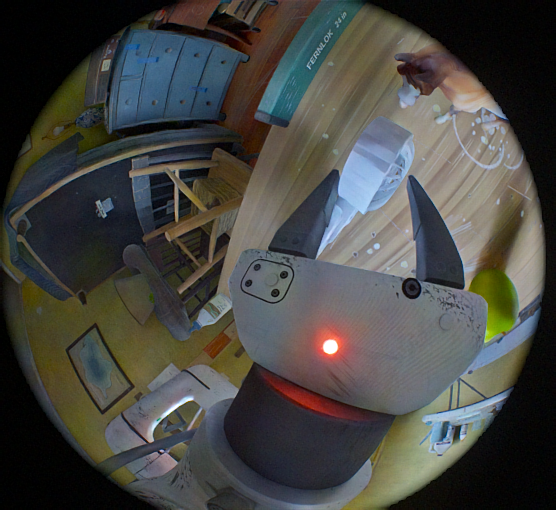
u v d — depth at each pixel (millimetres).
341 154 164
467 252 106
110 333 644
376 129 63
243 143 1053
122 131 648
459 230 107
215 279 1248
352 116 127
